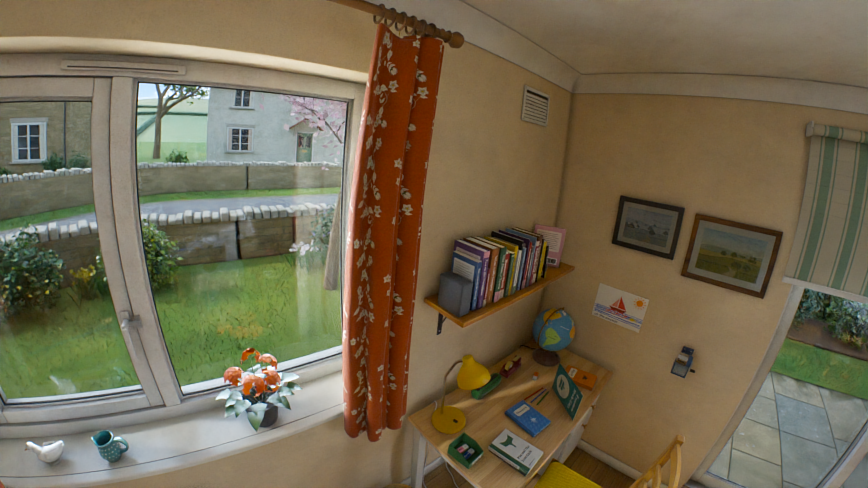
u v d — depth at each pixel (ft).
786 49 2.041
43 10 0.824
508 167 4.422
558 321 4.929
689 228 4.036
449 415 3.745
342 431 3.145
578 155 5.464
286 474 2.630
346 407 2.862
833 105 2.310
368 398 2.820
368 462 3.545
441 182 3.565
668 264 4.280
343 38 2.434
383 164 2.438
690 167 4.004
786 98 2.820
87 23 1.084
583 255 5.442
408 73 2.345
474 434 3.491
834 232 2.334
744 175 3.392
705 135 3.797
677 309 4.130
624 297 4.829
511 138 4.350
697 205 3.940
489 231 4.386
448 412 3.804
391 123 2.389
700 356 3.766
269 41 2.022
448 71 3.323
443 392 3.699
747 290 3.290
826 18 1.294
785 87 2.770
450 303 3.396
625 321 4.794
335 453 3.111
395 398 3.043
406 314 2.870
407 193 2.649
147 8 1.350
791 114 2.806
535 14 2.995
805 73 2.305
